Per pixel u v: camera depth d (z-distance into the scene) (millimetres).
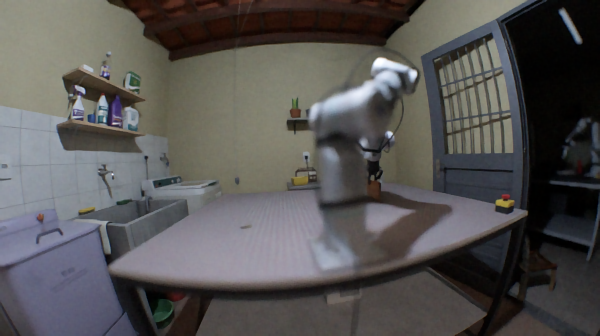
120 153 1208
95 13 668
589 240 544
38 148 467
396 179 2424
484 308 633
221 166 2132
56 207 576
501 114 908
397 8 1633
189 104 2039
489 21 784
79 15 542
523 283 711
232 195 1558
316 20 1846
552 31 874
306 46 2185
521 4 495
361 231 463
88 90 808
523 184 776
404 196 1148
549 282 660
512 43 725
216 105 2086
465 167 1189
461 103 1266
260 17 1681
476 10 849
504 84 834
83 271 418
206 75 2046
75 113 659
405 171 2212
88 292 409
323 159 479
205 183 1711
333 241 466
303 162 2252
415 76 578
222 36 1953
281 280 398
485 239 486
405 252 464
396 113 2294
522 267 771
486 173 1029
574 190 1573
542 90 2106
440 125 1388
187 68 2004
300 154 2243
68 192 678
